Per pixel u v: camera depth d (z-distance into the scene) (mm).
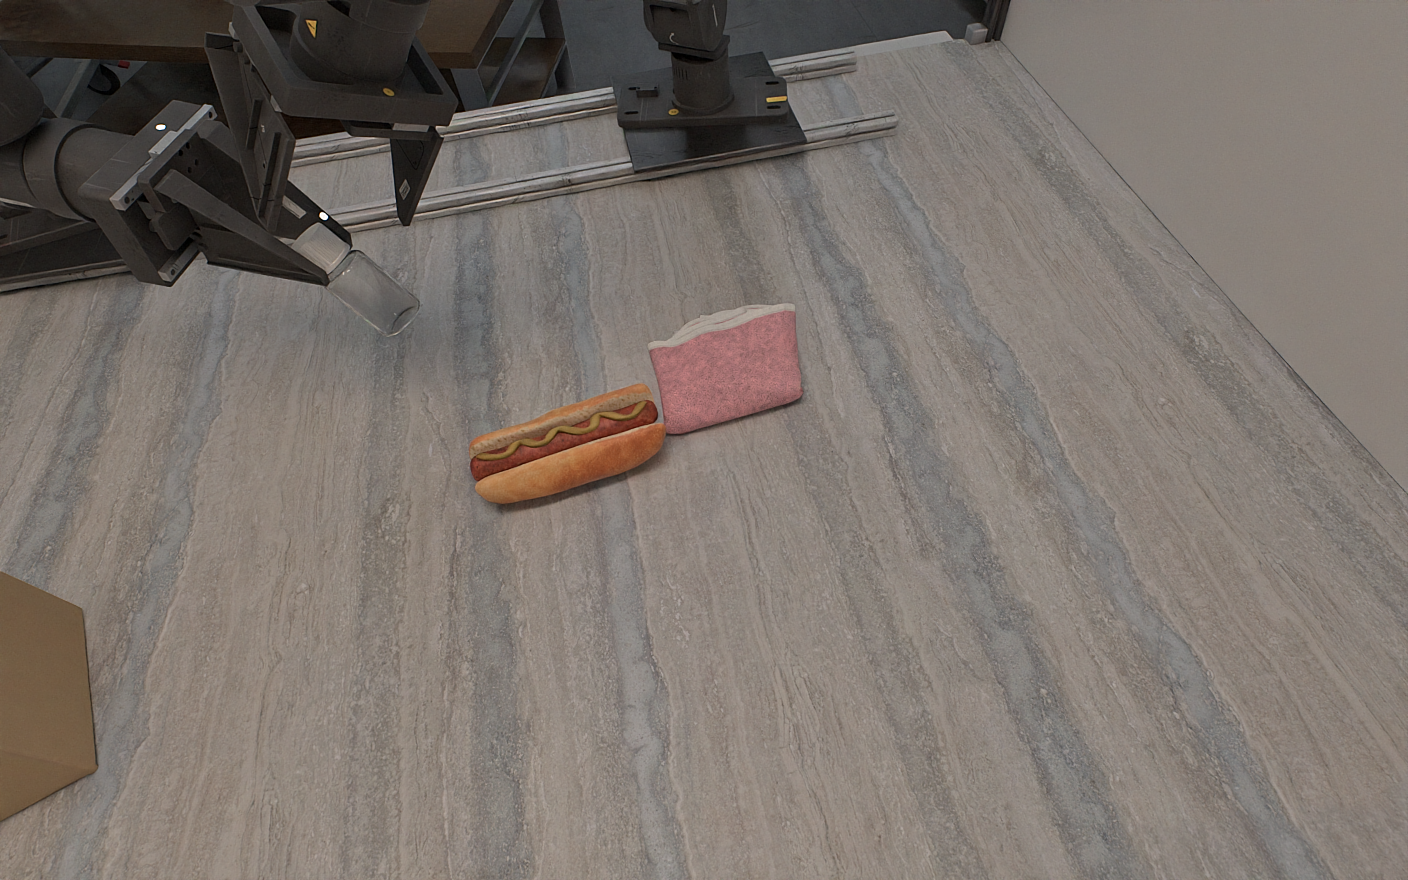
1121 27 722
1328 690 467
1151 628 495
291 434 627
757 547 544
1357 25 511
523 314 695
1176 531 534
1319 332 582
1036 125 824
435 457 606
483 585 538
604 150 839
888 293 687
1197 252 685
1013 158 792
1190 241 690
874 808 441
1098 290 675
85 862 448
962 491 562
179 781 471
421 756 471
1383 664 475
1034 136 813
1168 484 557
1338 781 438
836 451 589
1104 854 422
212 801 463
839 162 804
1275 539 527
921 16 2406
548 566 544
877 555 536
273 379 664
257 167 450
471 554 553
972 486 565
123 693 505
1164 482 558
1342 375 571
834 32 2377
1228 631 491
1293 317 601
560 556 548
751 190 784
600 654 504
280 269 489
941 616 507
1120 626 497
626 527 560
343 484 595
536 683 495
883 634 502
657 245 741
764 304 687
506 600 530
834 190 777
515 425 566
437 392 646
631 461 564
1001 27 915
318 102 404
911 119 843
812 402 619
